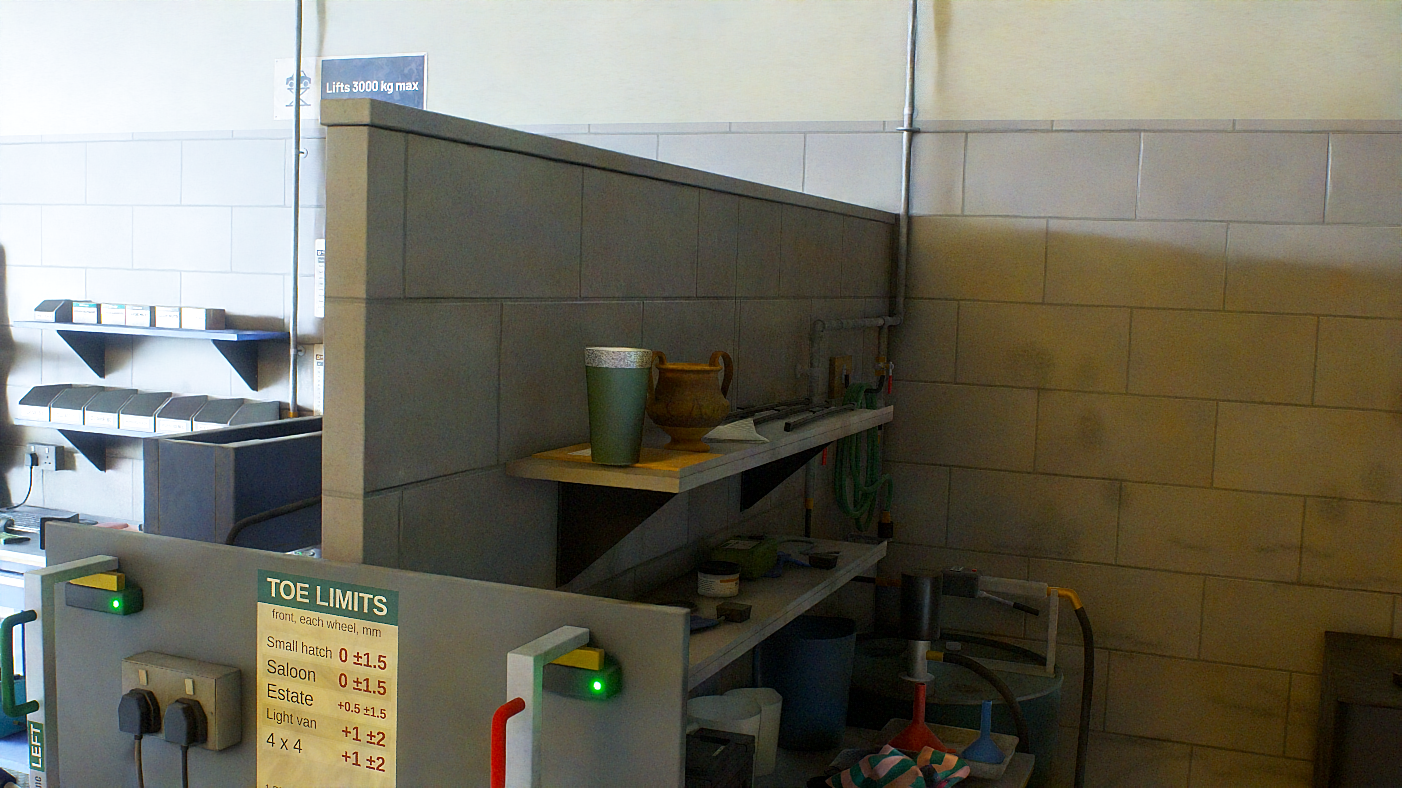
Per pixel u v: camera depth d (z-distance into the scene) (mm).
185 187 4618
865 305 3487
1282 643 3385
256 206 4507
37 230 4900
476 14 4137
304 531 1902
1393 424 3253
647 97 3941
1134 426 3487
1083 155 3488
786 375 2939
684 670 1393
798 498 3074
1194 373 3422
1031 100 3528
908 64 3594
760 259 2740
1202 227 3390
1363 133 3232
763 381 2804
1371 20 3207
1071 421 3547
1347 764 2781
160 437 1822
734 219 2592
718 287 2539
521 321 1872
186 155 4607
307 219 4430
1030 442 3592
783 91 3783
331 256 1555
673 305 2351
